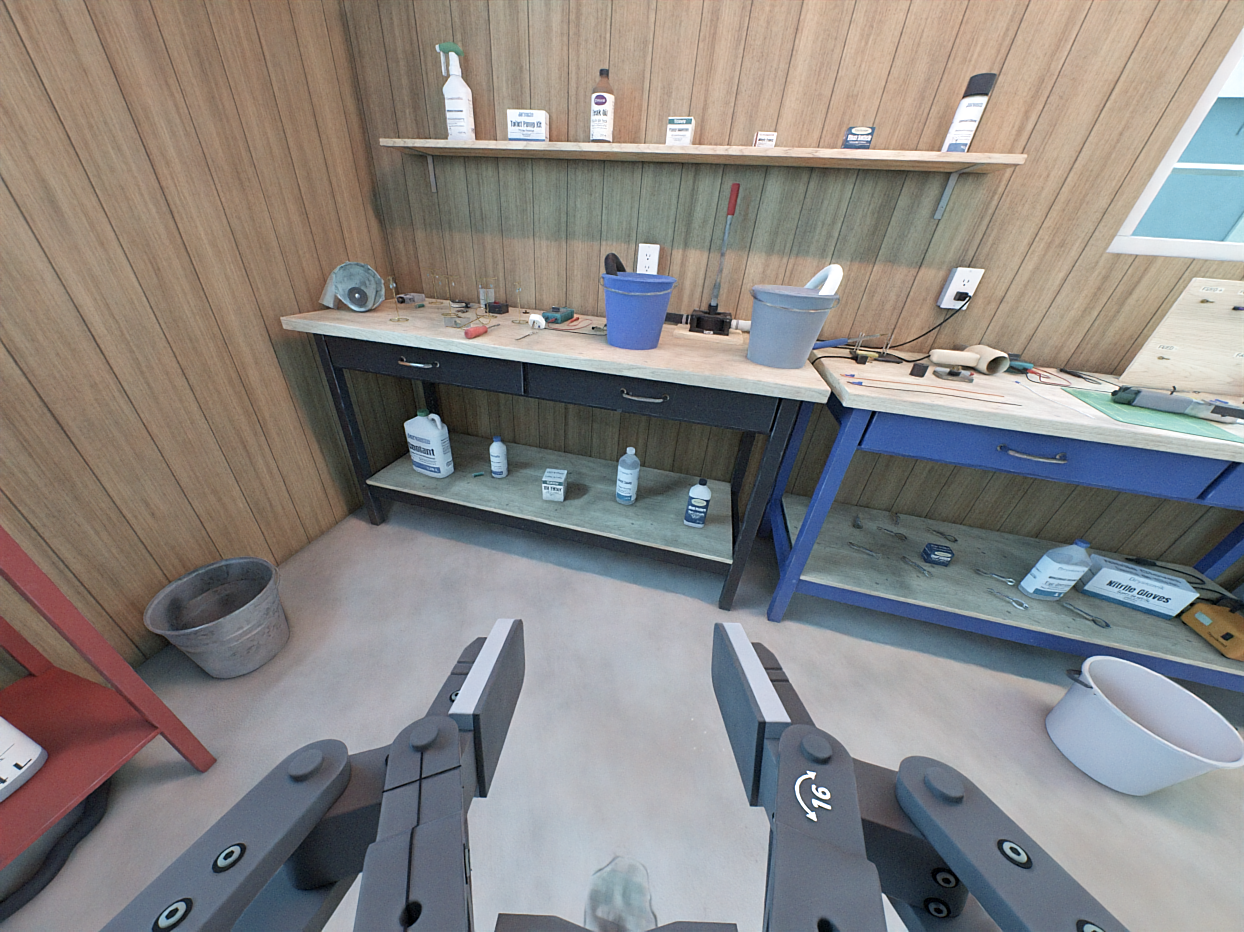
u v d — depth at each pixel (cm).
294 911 6.4
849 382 102.0
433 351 126.8
